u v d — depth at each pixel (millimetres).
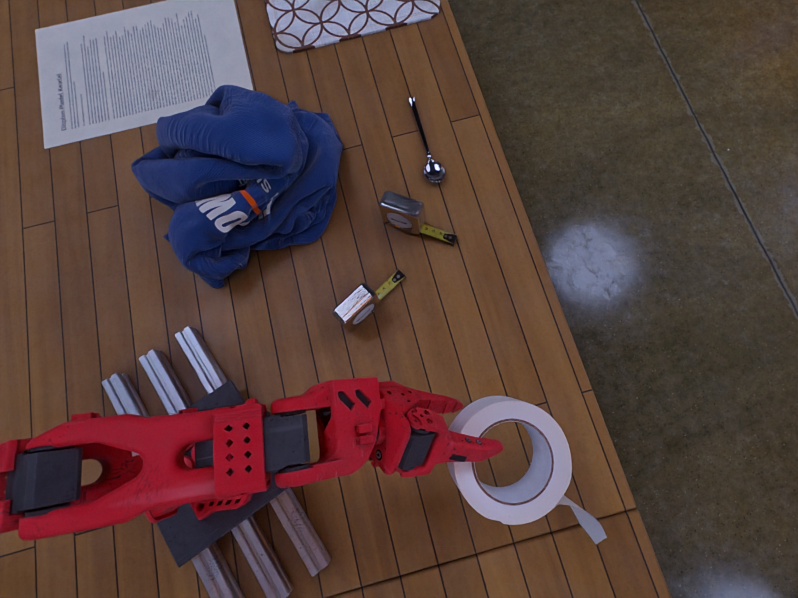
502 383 503
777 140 1568
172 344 528
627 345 1403
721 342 1395
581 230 1507
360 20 637
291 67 625
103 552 473
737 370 1372
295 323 530
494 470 480
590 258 1481
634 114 1615
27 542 478
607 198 1534
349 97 609
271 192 488
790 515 1266
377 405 306
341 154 587
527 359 509
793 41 1669
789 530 1257
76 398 516
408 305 531
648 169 1557
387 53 626
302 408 275
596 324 1423
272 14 645
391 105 604
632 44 1693
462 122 593
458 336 519
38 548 476
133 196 581
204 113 446
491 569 456
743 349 1388
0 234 573
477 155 580
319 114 586
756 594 1220
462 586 453
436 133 590
